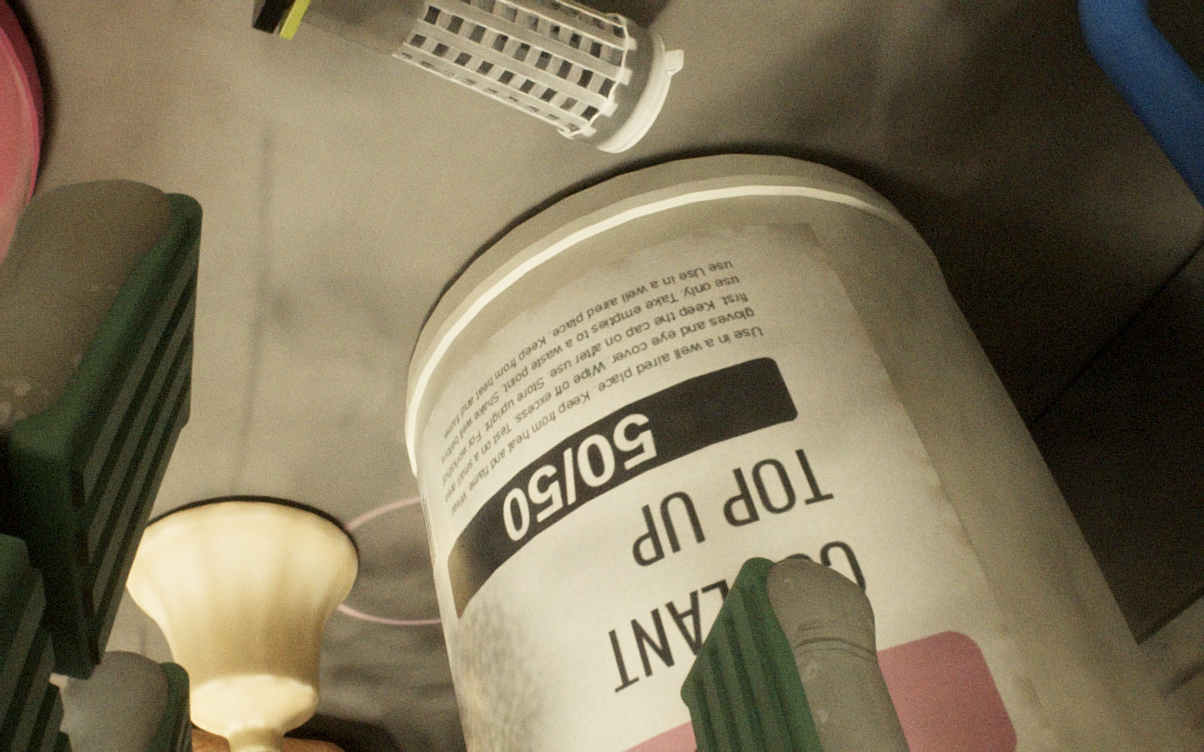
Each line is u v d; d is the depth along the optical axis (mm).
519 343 238
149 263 65
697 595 188
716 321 220
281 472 313
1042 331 357
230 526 312
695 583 189
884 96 256
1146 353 357
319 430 303
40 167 208
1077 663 179
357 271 259
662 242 236
